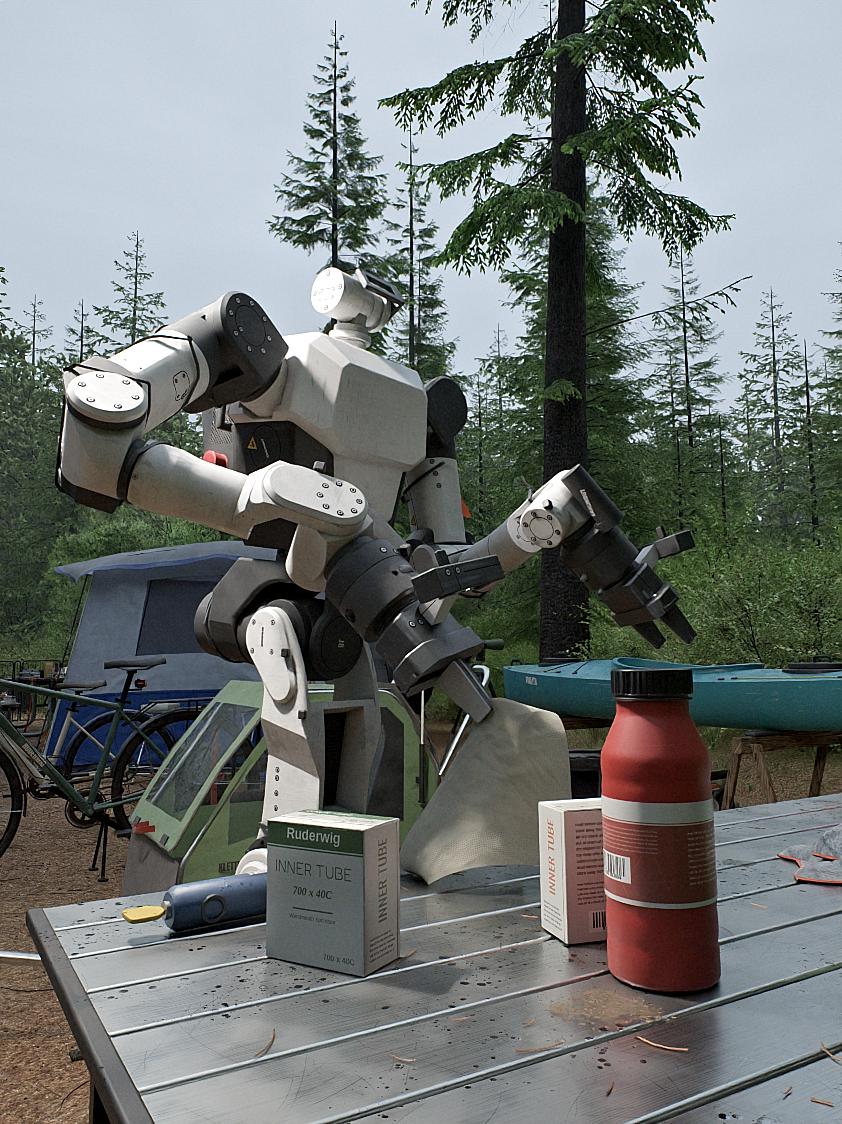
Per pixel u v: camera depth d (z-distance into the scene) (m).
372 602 0.851
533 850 0.788
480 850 0.772
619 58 10.704
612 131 9.952
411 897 0.758
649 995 0.532
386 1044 0.468
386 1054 0.456
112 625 7.777
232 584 1.312
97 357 0.928
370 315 1.295
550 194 10.709
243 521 0.884
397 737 2.919
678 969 0.532
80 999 0.534
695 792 0.549
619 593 1.207
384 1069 0.440
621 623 1.253
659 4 10.550
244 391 1.117
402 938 0.646
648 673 0.564
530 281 19.099
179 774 4.015
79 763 7.462
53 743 7.513
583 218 10.670
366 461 1.224
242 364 1.087
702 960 0.536
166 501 0.876
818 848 0.829
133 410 0.869
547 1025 0.490
